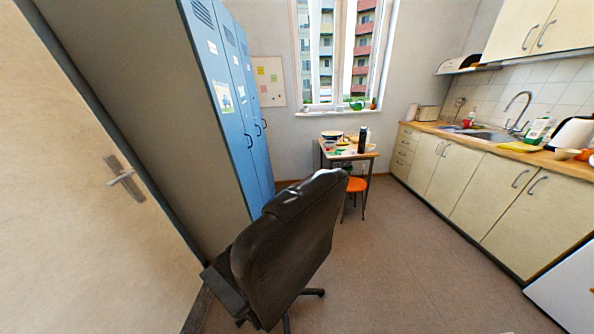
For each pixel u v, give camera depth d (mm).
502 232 1269
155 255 789
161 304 798
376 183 2631
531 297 1112
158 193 1030
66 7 582
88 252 549
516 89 1545
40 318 440
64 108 522
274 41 1757
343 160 1664
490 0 1687
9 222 407
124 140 856
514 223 1191
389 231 1742
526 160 1083
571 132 1056
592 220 867
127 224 677
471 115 1829
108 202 618
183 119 814
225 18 1036
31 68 463
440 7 1763
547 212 1025
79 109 558
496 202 1290
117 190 652
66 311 488
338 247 1585
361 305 1155
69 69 668
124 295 643
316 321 1082
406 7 1732
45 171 472
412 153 2191
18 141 431
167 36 651
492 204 1319
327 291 1242
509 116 1613
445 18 1818
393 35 1850
